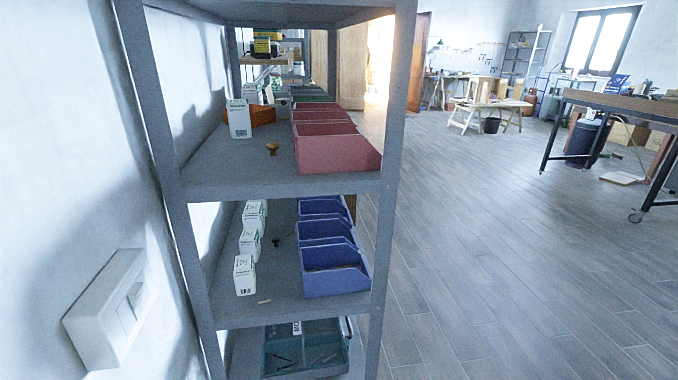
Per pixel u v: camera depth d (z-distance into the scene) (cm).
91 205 35.4
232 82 121.7
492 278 203.4
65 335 30.5
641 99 260.3
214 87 97.6
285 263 84.1
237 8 76.3
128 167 43.7
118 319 33.6
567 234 253.5
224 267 82.1
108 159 39.0
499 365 147.6
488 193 322.3
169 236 56.7
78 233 33.1
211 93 93.4
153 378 47.4
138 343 43.5
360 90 689.2
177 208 53.4
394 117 52.7
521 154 443.5
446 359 149.9
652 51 481.5
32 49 28.3
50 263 29.1
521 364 148.3
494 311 177.8
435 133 542.5
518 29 745.5
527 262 219.3
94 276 35.3
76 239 32.7
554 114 639.0
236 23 113.8
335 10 76.3
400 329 165.3
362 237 243.9
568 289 195.3
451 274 206.1
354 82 679.1
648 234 255.8
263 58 124.2
